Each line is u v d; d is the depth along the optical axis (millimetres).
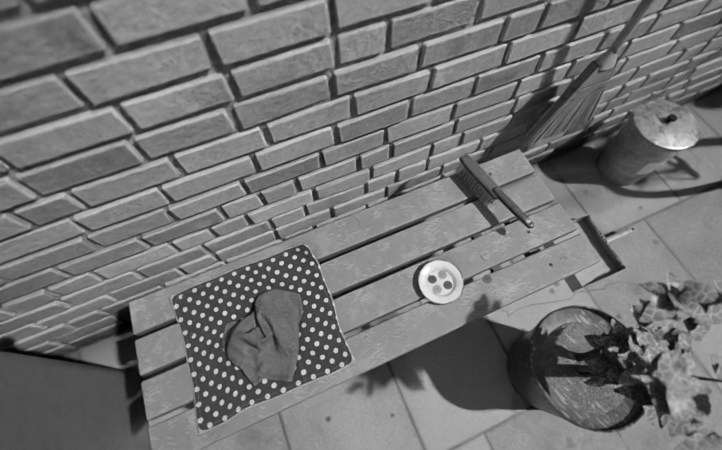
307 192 1081
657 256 1480
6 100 532
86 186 728
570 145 1637
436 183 1120
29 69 510
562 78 1122
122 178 744
